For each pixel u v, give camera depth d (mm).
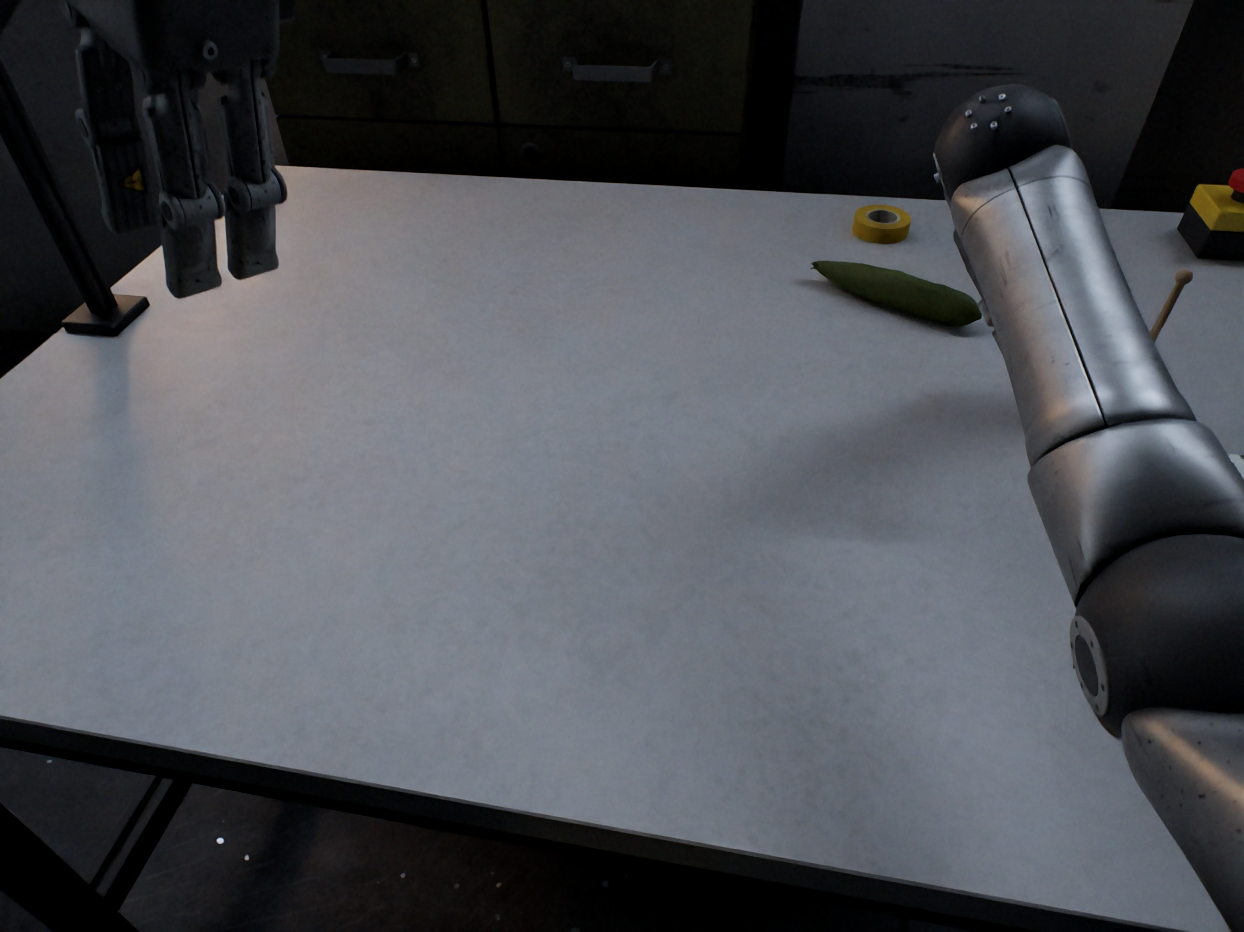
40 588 596
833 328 813
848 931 1088
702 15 1019
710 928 1095
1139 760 310
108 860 975
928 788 466
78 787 1270
